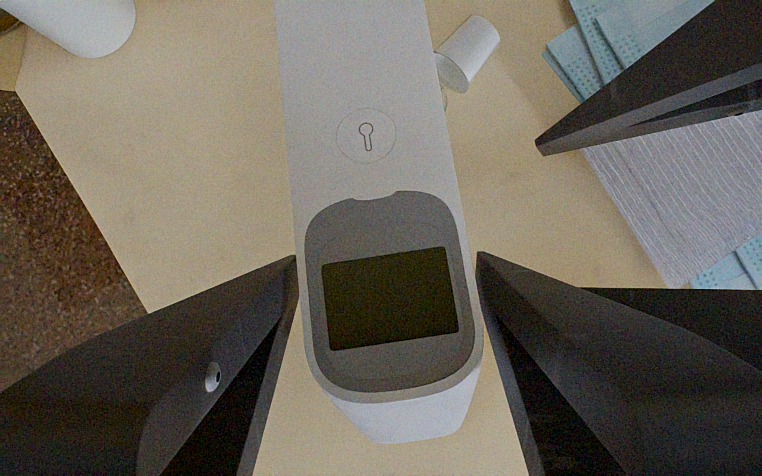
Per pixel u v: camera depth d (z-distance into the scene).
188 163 0.332
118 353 0.086
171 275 0.324
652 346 0.087
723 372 0.078
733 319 0.103
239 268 0.323
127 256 0.327
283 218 0.323
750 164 0.276
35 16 0.291
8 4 0.279
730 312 0.104
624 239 0.306
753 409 0.072
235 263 0.323
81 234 0.333
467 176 0.317
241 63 0.335
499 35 0.324
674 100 0.115
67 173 0.337
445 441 0.303
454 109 0.322
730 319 0.104
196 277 0.324
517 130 0.317
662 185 0.285
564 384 0.093
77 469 0.069
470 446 0.302
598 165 0.292
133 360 0.084
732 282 0.288
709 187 0.280
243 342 0.105
